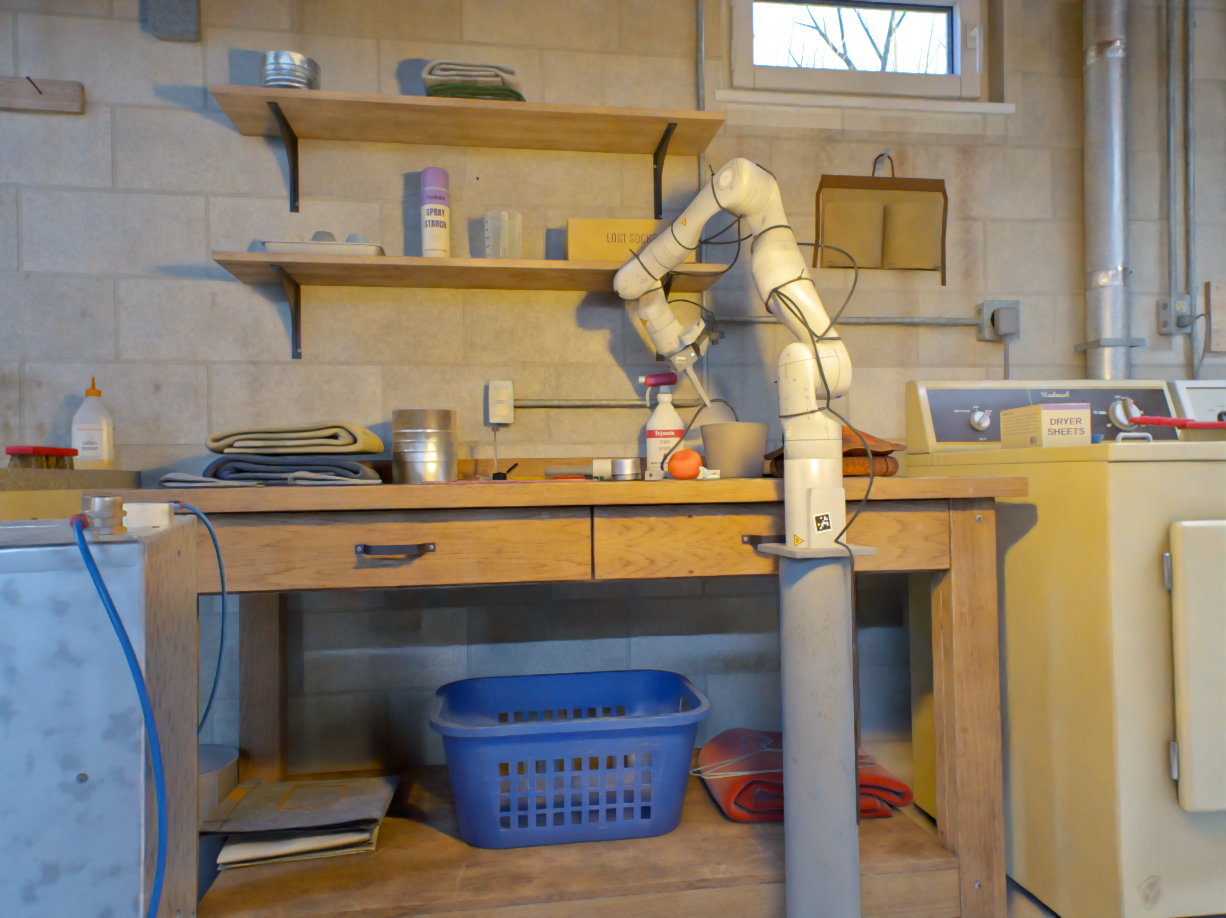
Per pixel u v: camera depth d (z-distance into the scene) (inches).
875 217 83.19
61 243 74.94
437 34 79.93
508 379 80.35
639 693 73.83
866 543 57.78
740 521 56.51
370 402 78.50
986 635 58.90
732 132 83.94
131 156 75.86
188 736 33.31
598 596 81.31
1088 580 56.46
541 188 81.09
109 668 20.97
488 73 72.61
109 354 75.35
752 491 54.99
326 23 78.47
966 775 58.52
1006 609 65.41
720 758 70.72
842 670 49.29
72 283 75.01
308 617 77.38
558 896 54.37
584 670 81.02
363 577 52.91
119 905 20.99
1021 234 88.31
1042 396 79.90
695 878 55.75
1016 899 64.72
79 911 20.66
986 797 58.70
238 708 76.39
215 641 76.22
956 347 87.07
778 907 56.51
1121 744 54.29
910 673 80.64
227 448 65.25
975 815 58.56
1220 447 55.46
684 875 56.16
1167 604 54.92
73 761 20.64
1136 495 54.73
